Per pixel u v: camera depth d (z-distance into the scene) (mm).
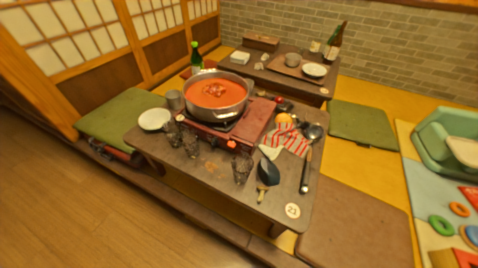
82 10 888
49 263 894
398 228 760
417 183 938
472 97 1458
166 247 962
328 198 839
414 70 1513
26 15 733
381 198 893
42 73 831
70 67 923
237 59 1119
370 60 1609
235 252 959
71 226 1011
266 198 533
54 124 930
